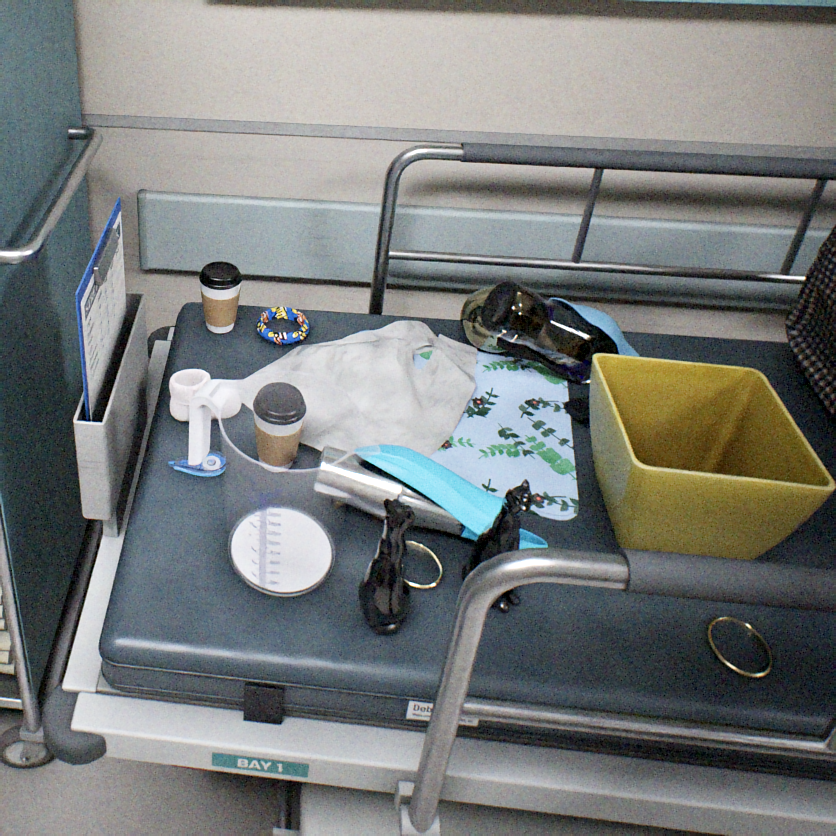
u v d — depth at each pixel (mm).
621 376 1000
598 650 836
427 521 927
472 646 658
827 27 1213
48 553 1314
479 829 1050
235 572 916
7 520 1098
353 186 1426
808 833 793
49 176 1201
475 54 1293
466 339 1286
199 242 1489
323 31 1304
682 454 1018
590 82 1293
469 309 1231
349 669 822
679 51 1254
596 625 860
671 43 1250
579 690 802
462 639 657
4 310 1038
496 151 1251
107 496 994
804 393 1176
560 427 1113
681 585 595
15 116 1037
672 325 1484
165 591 895
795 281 1300
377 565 826
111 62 1370
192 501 1004
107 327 1034
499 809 1070
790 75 1252
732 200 1357
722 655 831
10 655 1345
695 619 866
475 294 1243
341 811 1078
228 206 1446
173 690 857
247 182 1446
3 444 1064
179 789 1395
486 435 1100
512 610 875
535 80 1301
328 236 1452
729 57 1250
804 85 1256
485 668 819
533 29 1264
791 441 885
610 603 882
